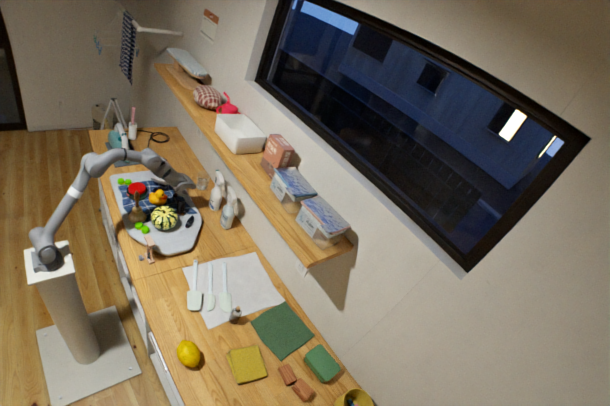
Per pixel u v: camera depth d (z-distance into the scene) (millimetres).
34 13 2042
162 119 2281
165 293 1105
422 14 667
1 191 1999
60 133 2778
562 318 549
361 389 996
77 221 2113
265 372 1002
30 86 2373
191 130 1855
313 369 1064
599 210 474
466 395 755
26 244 1793
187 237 1311
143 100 2659
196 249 1321
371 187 938
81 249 1959
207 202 1577
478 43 588
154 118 2450
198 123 1267
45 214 2032
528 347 613
